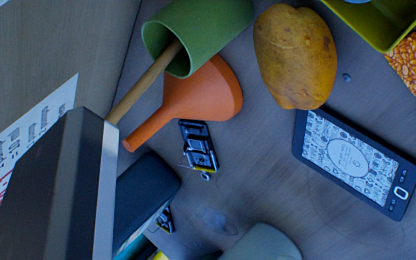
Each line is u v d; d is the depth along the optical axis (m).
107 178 0.099
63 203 0.089
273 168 0.929
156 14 0.700
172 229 1.344
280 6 0.638
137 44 0.969
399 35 0.589
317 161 0.828
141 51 0.975
